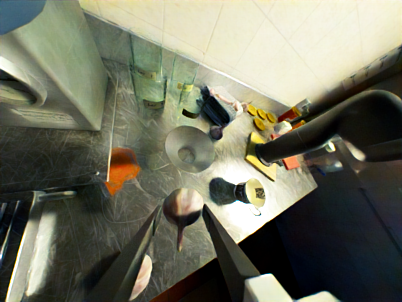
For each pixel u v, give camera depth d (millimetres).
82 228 159
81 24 162
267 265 1205
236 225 284
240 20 287
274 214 369
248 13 277
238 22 290
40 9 86
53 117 159
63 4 127
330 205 935
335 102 843
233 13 272
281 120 727
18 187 142
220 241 79
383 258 710
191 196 122
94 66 199
